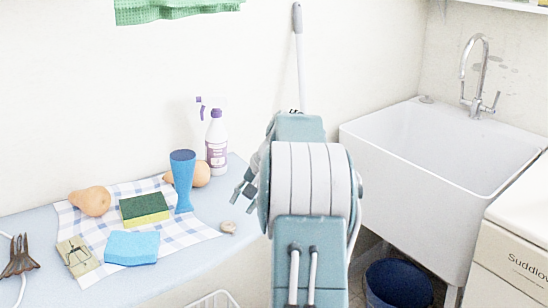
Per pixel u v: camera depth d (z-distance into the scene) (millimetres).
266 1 1131
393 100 1634
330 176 354
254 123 1186
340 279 305
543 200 791
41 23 782
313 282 299
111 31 877
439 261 1081
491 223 757
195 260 713
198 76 1038
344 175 352
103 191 814
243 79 1131
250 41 1122
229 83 1103
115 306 599
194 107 1047
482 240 768
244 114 1156
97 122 891
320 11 1270
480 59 1503
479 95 1439
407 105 1634
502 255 735
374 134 1522
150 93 962
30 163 810
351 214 345
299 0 1207
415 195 1129
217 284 1217
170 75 988
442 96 1651
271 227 344
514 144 1286
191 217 836
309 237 326
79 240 723
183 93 1019
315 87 1321
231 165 1067
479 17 1495
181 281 670
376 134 1530
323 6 1275
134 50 919
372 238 1772
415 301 1467
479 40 1501
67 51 824
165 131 1006
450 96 1620
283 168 357
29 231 748
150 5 649
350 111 1464
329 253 318
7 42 747
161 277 666
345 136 1345
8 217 782
